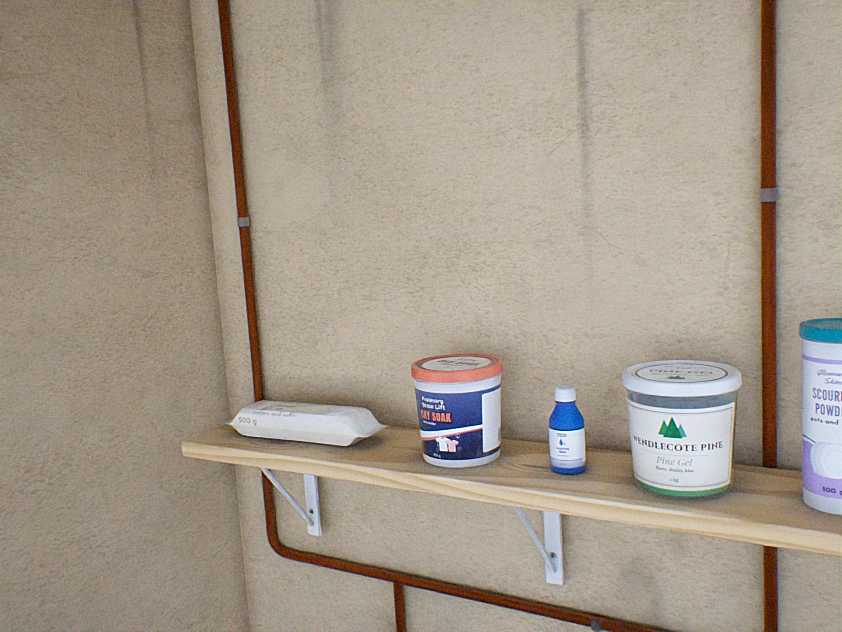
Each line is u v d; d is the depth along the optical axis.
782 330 0.935
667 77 0.958
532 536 1.035
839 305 0.902
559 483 0.926
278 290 1.310
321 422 1.119
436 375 0.979
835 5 0.863
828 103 0.879
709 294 0.970
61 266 1.132
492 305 1.119
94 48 1.170
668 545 1.042
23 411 1.090
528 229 1.075
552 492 0.900
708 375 0.866
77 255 1.153
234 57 1.285
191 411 1.334
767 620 0.974
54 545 1.133
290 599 1.399
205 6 1.299
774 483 0.888
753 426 0.967
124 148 1.215
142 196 1.244
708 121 0.942
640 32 0.966
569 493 0.894
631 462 0.981
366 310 1.228
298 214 1.267
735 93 0.924
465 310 1.141
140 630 1.259
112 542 1.212
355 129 1.190
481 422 0.993
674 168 0.969
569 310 1.063
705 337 0.980
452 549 1.213
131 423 1.236
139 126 1.237
